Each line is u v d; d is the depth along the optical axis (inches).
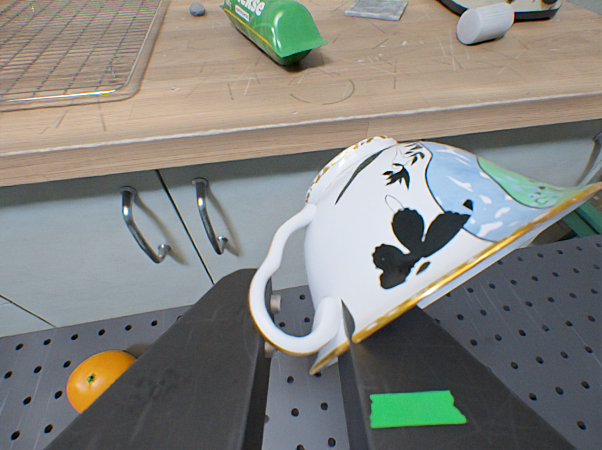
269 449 9.37
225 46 17.25
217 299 3.35
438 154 3.57
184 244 19.57
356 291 3.13
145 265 20.63
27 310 22.79
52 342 11.53
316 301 3.92
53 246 17.78
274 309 3.82
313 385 10.47
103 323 11.97
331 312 3.18
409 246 2.92
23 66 16.00
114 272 20.68
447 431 2.03
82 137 11.89
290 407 10.06
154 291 23.37
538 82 14.10
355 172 3.83
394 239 3.04
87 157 11.98
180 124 12.36
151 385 2.39
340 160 4.36
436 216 2.96
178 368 2.53
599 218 32.00
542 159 18.79
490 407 2.18
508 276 13.00
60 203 15.45
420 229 2.97
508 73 14.70
